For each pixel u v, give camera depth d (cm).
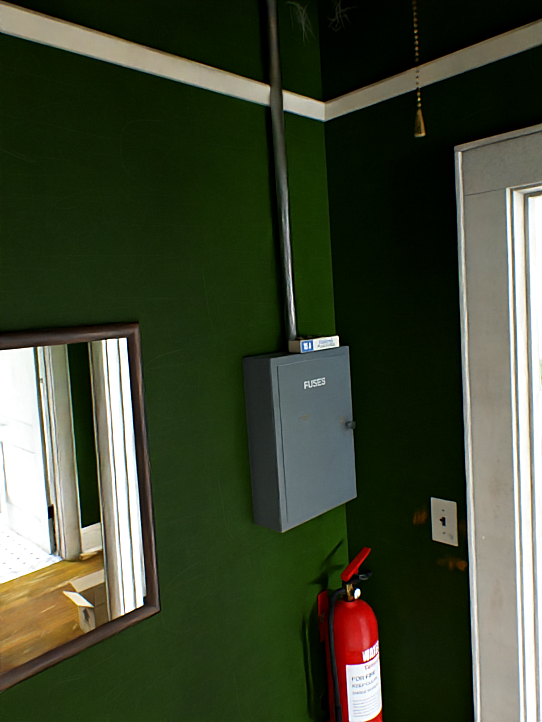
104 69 111.1
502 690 137.8
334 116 154.3
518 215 126.7
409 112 139.7
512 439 129.0
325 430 145.7
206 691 132.3
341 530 167.6
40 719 104.5
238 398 137.7
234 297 136.1
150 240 119.2
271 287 145.0
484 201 127.3
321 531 161.0
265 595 145.6
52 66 103.8
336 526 165.9
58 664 106.8
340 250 159.3
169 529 124.1
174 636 125.6
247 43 137.5
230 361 135.6
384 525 159.4
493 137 123.3
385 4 141.0
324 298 160.0
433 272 140.1
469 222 130.3
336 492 149.4
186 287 126.1
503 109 124.0
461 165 130.0
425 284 142.0
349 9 148.4
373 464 159.7
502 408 129.8
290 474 136.6
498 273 126.9
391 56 141.4
